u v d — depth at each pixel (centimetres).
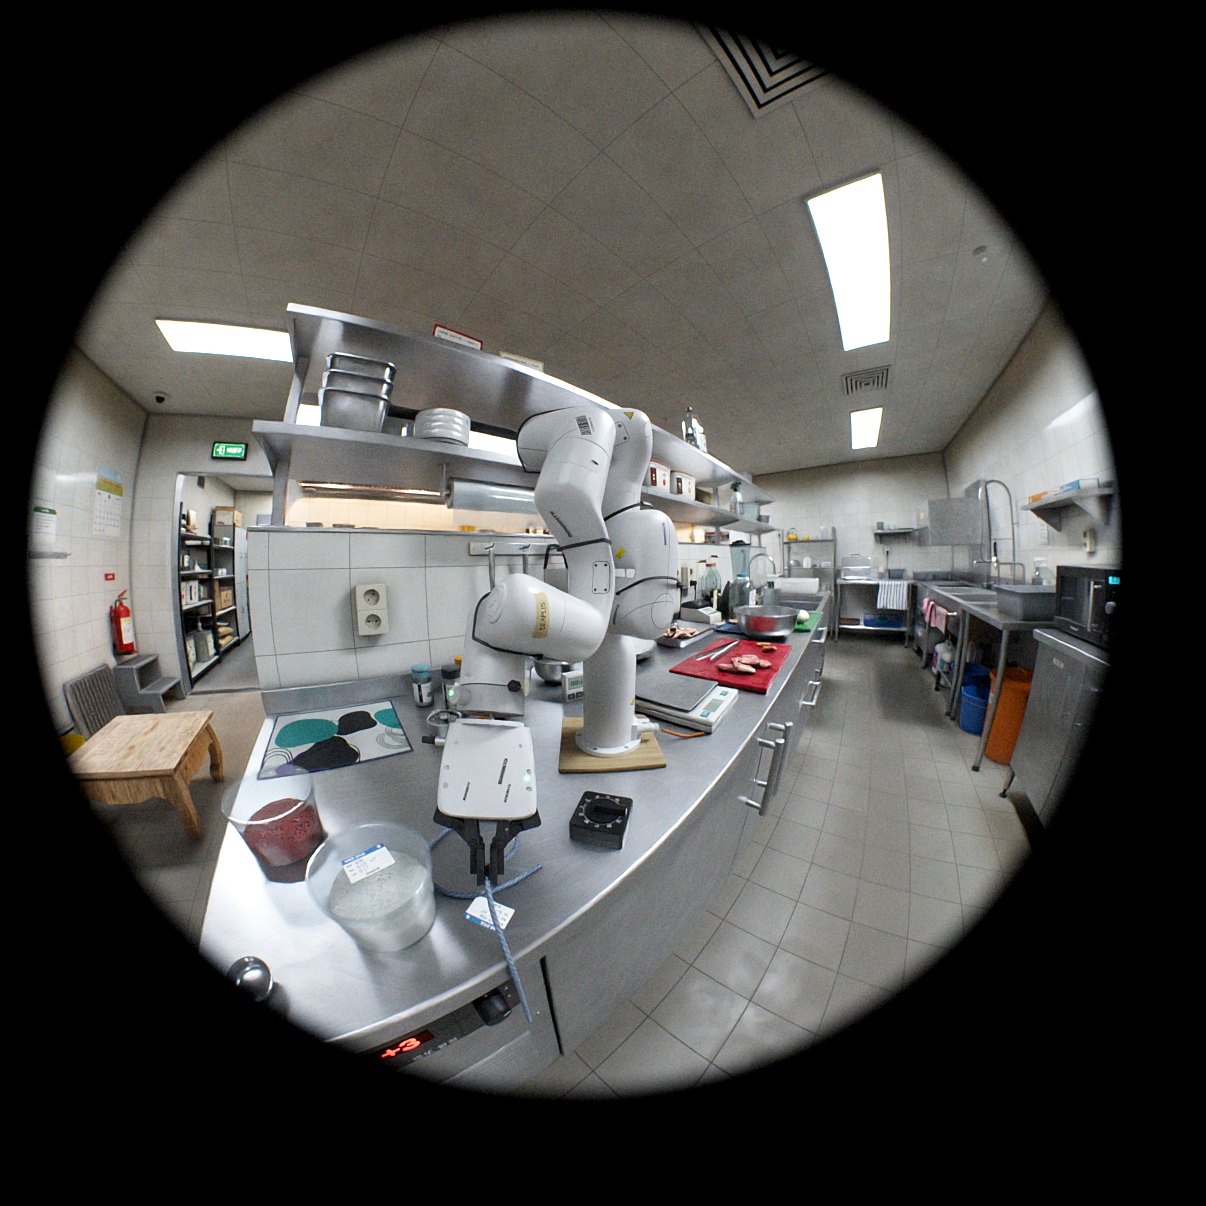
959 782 65.5
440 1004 8.7
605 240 94.5
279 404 181.7
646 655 99.5
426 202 67.6
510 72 26.7
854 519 350.0
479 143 48.6
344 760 39.1
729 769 41.4
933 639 187.7
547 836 29.9
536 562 101.2
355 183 51.0
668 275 112.3
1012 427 93.3
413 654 73.7
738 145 44.4
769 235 78.1
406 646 72.6
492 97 33.7
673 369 197.5
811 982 25.5
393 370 61.1
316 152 34.2
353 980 8.3
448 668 66.9
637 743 49.0
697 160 53.4
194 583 187.3
